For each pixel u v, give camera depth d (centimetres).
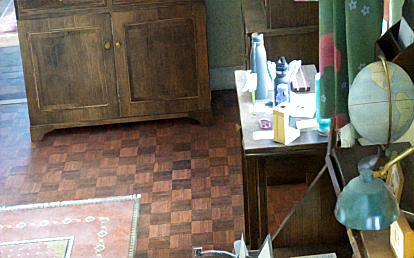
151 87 556.5
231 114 579.7
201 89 558.4
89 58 548.9
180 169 516.8
